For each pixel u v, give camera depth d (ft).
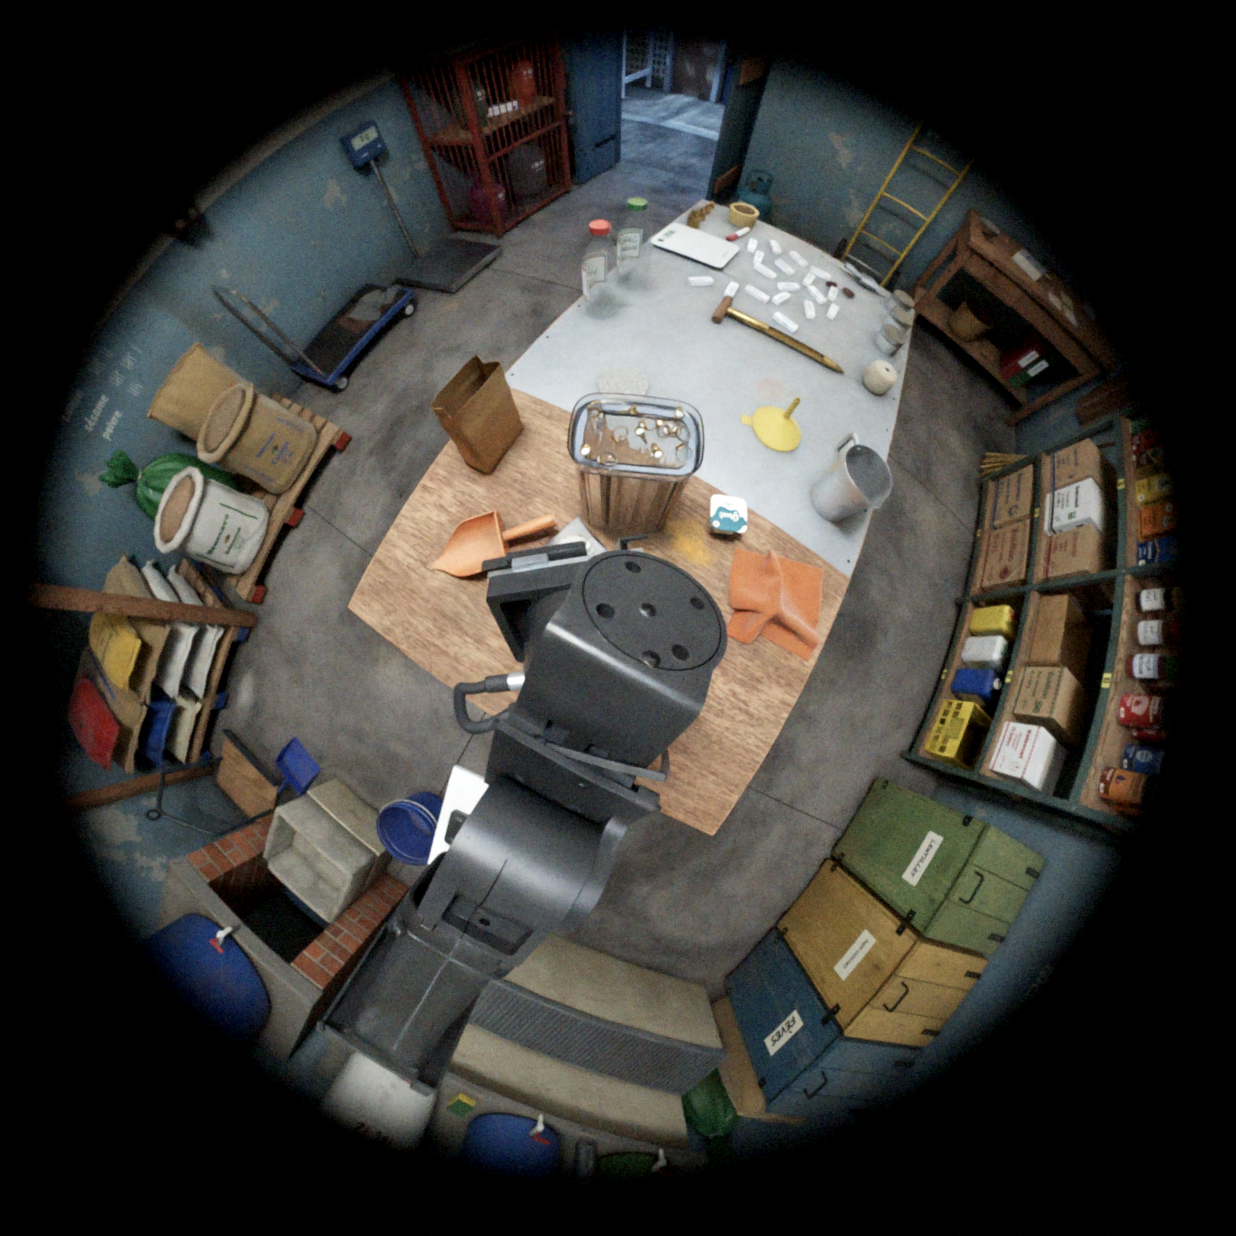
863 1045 1.982
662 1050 2.799
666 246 2.436
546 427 2.267
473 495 2.220
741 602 2.052
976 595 4.390
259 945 2.078
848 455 1.877
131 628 2.821
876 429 2.285
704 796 2.023
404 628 2.134
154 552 3.988
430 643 2.124
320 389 5.401
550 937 4.229
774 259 2.508
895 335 2.207
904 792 3.787
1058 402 4.158
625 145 6.512
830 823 4.541
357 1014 0.402
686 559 2.171
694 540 2.183
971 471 5.189
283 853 3.447
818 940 3.348
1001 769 2.766
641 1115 2.271
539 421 2.272
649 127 6.746
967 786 3.849
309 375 4.857
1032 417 4.870
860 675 4.792
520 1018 2.926
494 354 5.377
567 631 0.390
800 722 4.733
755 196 4.832
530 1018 2.928
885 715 4.718
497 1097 1.942
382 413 5.284
